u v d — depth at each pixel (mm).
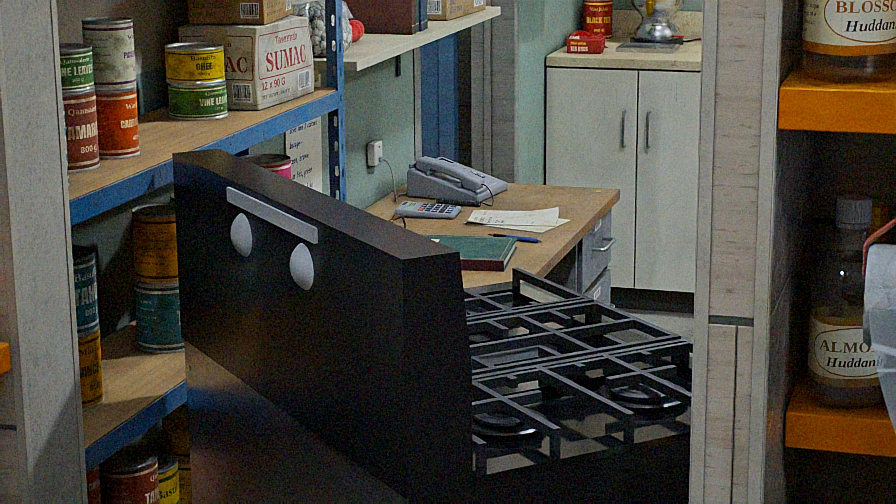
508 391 2367
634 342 2483
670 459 2199
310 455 2273
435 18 4105
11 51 2079
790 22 1473
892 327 1367
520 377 2347
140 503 2729
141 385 2713
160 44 3121
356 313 2076
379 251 1998
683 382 2430
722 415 1473
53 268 2208
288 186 2348
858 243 1805
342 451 2165
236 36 3056
